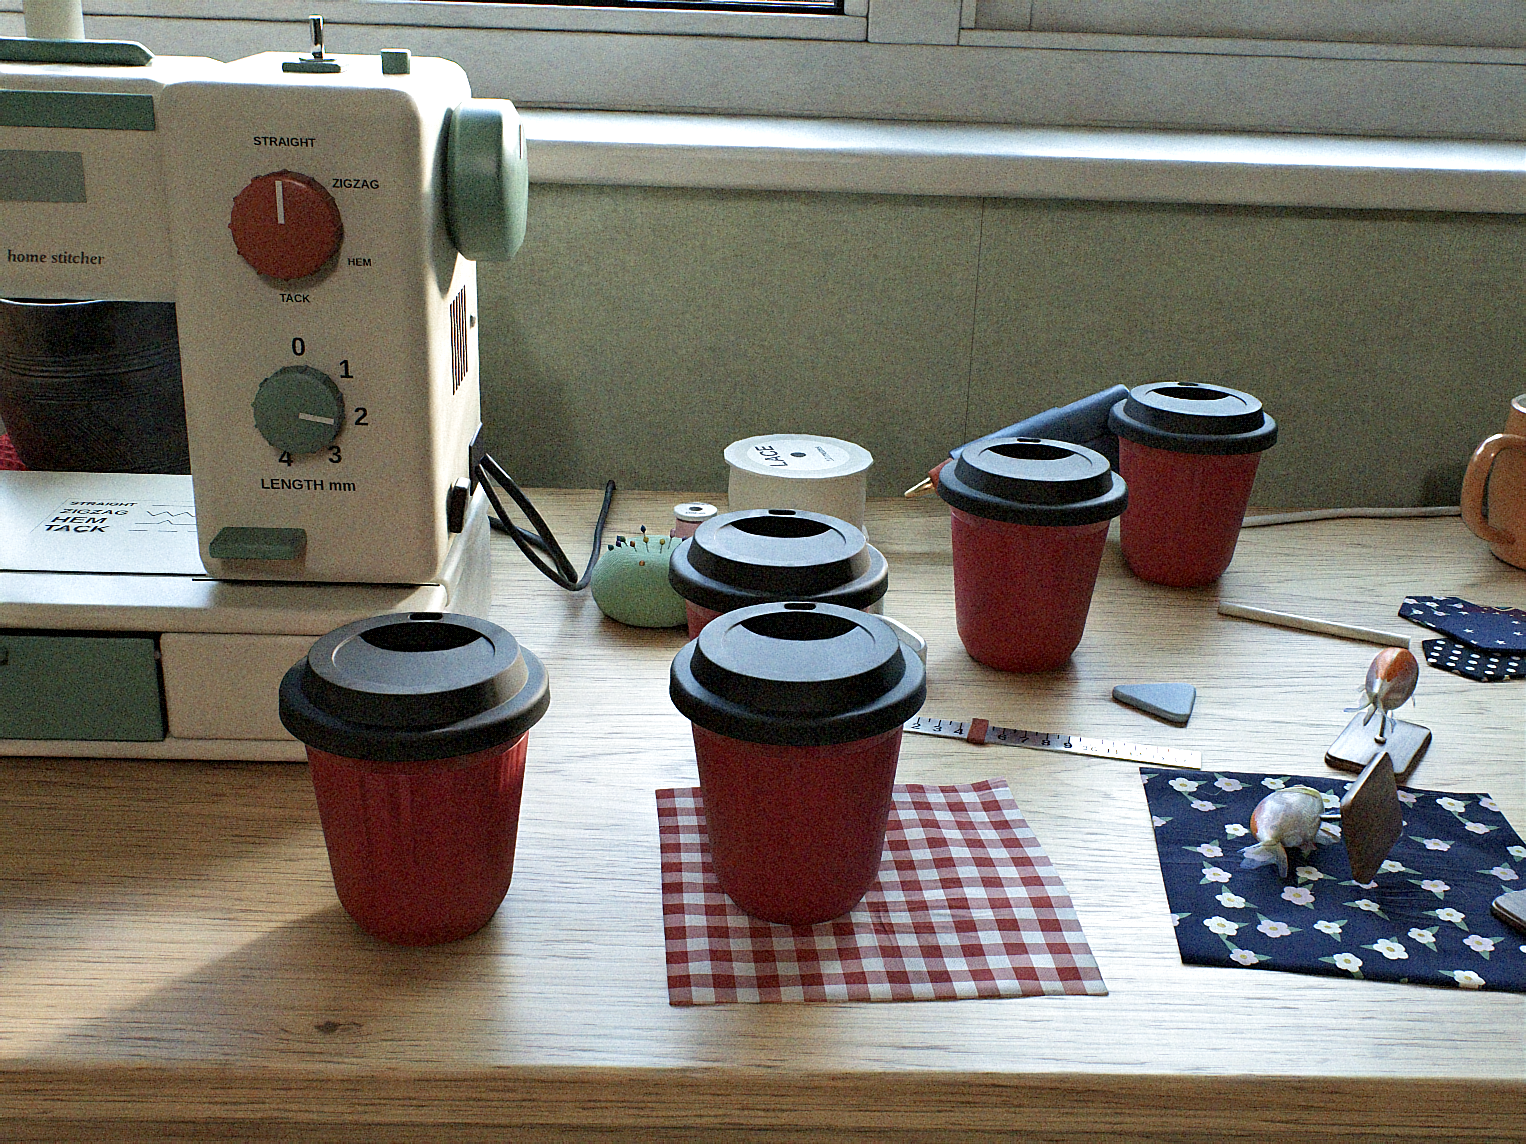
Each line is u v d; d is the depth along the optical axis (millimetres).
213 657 710
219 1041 558
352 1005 578
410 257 674
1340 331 1204
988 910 646
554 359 1197
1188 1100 559
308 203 649
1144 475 949
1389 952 627
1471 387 1221
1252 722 811
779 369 1204
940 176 1128
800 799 596
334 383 687
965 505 817
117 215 688
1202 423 925
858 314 1191
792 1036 571
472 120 702
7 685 709
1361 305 1197
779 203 1162
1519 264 1189
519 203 727
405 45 1261
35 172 680
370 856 587
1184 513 945
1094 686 843
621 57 1268
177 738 727
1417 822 722
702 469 1230
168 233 692
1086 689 839
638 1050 561
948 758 765
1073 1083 556
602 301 1183
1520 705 840
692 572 704
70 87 672
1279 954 625
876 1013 584
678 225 1166
